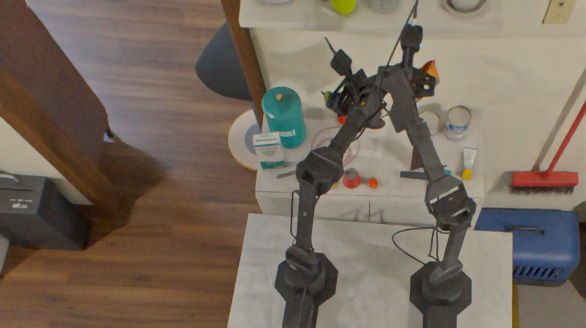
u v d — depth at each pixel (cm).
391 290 159.0
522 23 150.2
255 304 158.0
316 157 129.7
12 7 211.0
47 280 253.1
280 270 160.8
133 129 281.9
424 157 116.3
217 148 278.0
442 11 134.1
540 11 146.9
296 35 156.2
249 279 160.8
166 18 306.3
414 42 115.6
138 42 300.7
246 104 287.4
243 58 163.8
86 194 245.4
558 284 241.1
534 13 147.4
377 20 133.5
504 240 164.3
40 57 224.6
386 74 117.4
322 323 155.6
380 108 134.1
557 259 222.3
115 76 293.1
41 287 251.9
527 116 184.0
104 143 278.9
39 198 225.9
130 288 251.4
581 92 173.7
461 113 169.3
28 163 228.2
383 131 176.2
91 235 261.0
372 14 134.1
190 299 249.2
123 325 245.1
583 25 151.0
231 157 276.2
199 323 245.0
